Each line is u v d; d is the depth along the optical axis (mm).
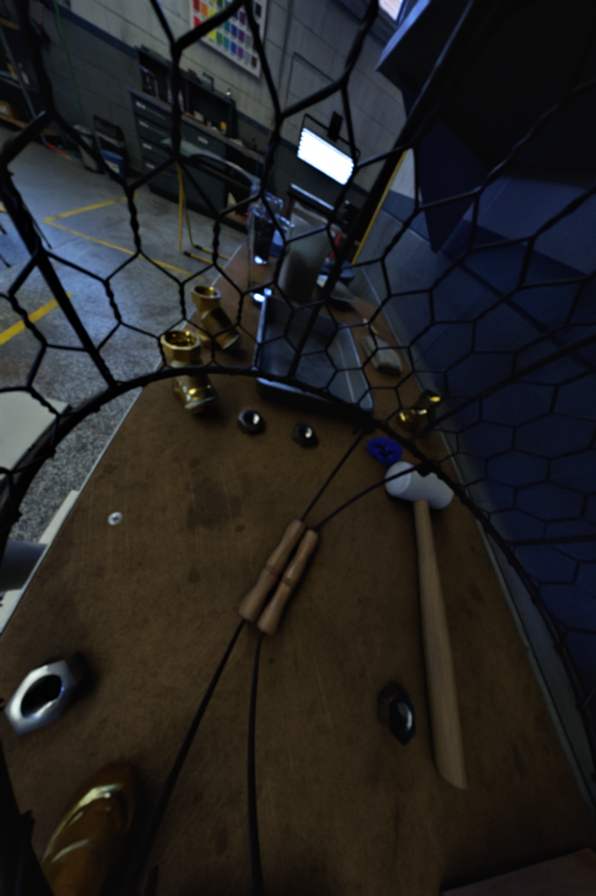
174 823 109
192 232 2625
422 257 607
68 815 92
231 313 393
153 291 1702
